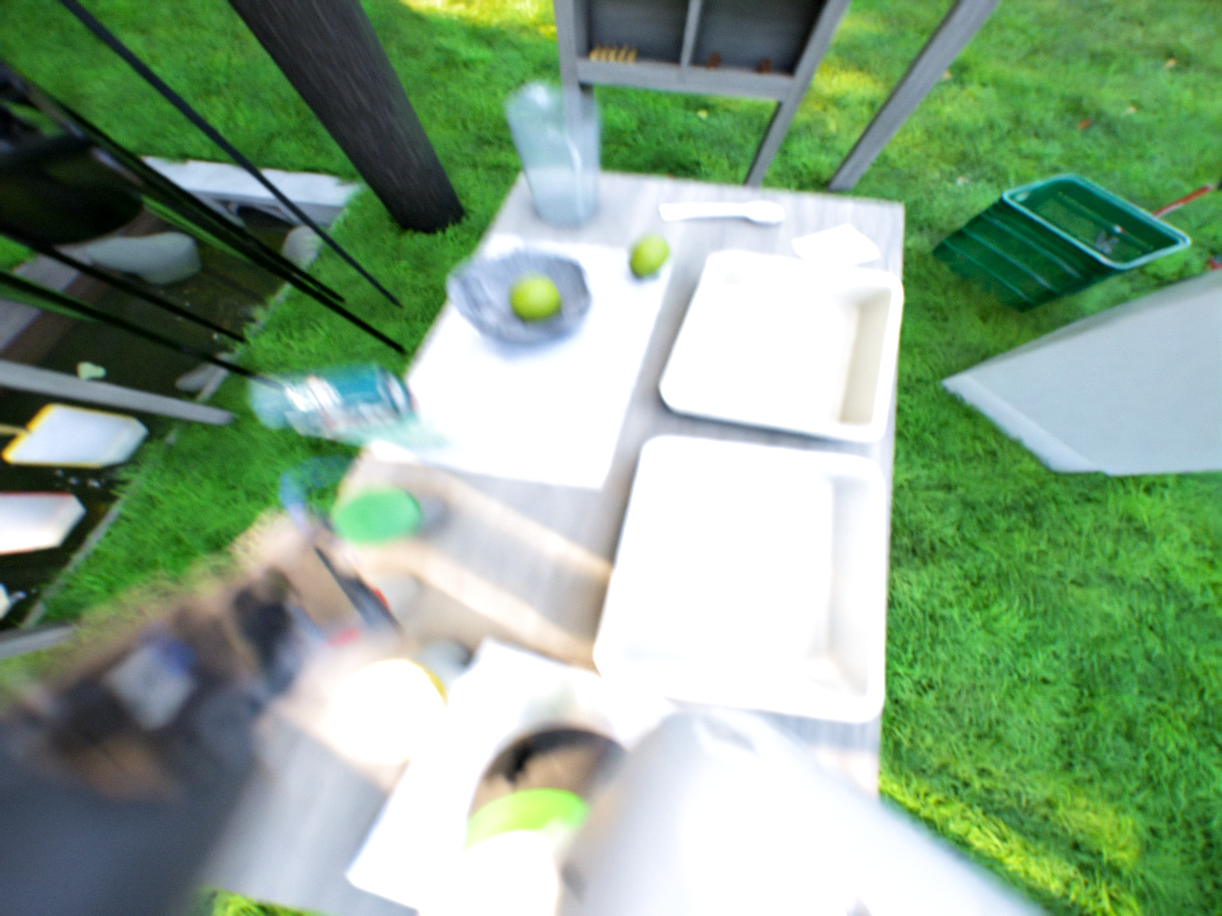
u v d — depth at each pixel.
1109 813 0.849
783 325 0.456
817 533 0.370
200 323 1.128
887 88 1.799
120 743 0.087
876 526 0.324
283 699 0.100
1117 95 1.794
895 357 0.446
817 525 0.372
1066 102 1.776
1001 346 1.292
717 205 0.533
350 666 0.331
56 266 1.494
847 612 0.323
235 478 1.131
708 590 0.351
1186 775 0.892
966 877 0.117
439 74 1.825
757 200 0.536
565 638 0.340
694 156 1.650
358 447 1.154
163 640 0.113
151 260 1.558
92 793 0.070
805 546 0.365
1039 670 0.951
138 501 1.110
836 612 0.334
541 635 0.341
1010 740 0.885
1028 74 1.858
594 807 0.151
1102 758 0.875
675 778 0.138
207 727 0.087
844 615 0.325
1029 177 1.579
